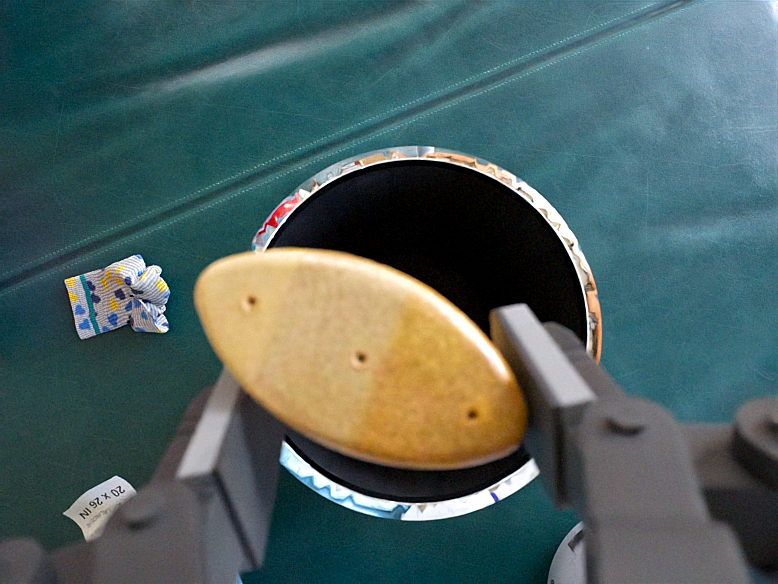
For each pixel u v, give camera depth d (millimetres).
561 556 555
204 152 615
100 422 577
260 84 624
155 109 621
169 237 603
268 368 84
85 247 601
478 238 439
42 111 620
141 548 60
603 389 81
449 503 283
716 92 634
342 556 567
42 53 627
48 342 586
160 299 576
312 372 84
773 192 621
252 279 85
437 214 427
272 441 102
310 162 615
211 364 587
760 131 629
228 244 603
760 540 63
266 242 296
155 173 612
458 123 625
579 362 89
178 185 610
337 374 84
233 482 77
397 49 635
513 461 316
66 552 68
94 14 634
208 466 74
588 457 62
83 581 63
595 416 69
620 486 57
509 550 571
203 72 630
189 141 617
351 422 84
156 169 613
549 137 628
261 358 84
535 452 90
